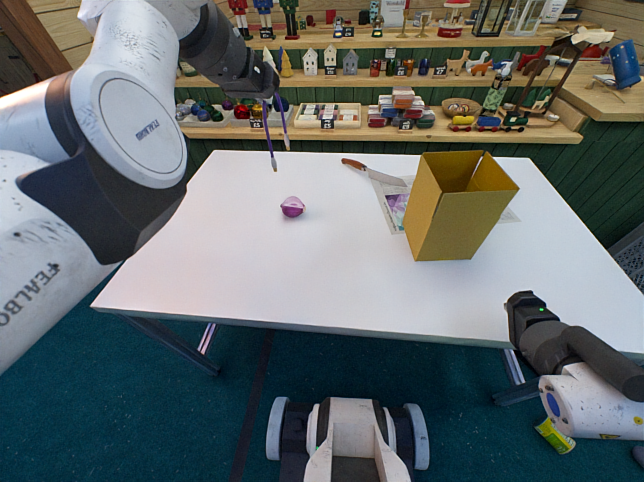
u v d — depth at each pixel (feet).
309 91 4.232
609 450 3.207
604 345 0.979
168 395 3.752
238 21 4.327
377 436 1.491
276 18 8.607
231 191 3.001
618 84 3.714
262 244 2.419
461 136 3.518
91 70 0.451
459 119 3.498
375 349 4.117
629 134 3.405
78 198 0.429
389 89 4.109
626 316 1.846
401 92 3.592
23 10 3.019
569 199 4.270
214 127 3.910
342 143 3.845
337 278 2.136
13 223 0.369
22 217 0.380
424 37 4.209
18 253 0.368
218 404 3.658
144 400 3.717
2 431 3.511
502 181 1.792
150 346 4.247
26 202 0.392
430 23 7.758
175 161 0.606
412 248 2.275
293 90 4.241
